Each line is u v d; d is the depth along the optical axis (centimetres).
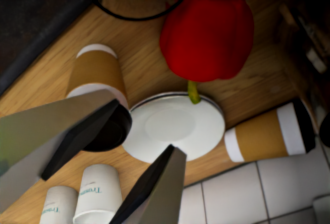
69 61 33.6
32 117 6.6
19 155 5.7
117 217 8.0
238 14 20.9
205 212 51.0
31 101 39.7
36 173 7.7
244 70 31.8
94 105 8.4
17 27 29.6
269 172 43.8
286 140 33.2
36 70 35.1
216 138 39.6
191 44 23.2
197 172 51.1
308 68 22.7
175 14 23.9
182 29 22.9
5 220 75.0
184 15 22.3
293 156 41.3
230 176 49.1
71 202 57.2
